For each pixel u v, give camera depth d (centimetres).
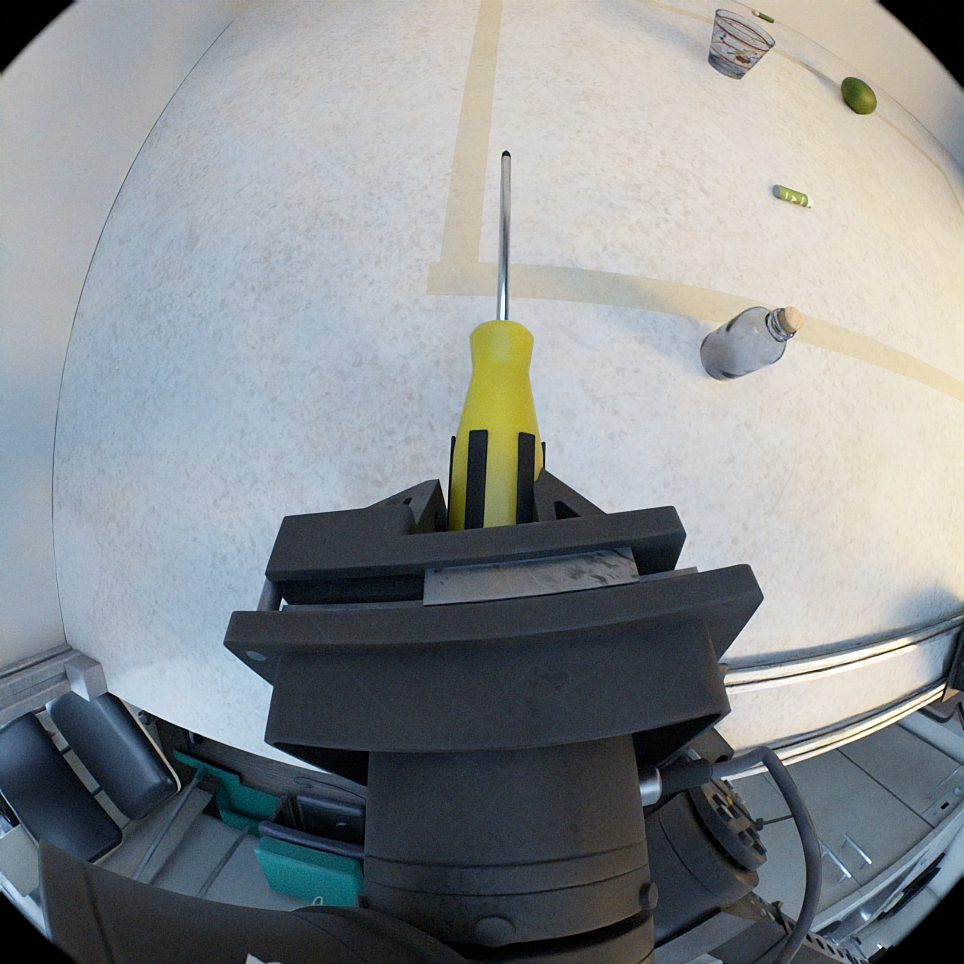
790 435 28.8
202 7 21.9
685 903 8.8
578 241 29.2
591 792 5.5
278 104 30.0
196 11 21.6
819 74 27.2
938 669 27.8
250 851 105.2
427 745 5.9
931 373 27.8
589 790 5.6
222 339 30.2
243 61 30.2
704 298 28.9
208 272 30.3
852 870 38.7
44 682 24.3
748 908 8.9
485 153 29.4
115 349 30.7
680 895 9.1
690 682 6.0
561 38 29.0
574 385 29.4
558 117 29.2
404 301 29.7
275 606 8.4
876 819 52.2
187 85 30.6
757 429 28.9
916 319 27.8
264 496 30.1
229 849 96.6
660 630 6.8
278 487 30.1
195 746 116.8
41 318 25.7
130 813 61.5
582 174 29.2
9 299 20.0
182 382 30.4
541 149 29.2
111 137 24.6
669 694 5.9
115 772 61.4
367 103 29.7
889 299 28.0
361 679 6.8
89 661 30.2
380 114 29.7
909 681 28.1
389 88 29.6
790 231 28.5
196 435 30.3
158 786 59.8
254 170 30.1
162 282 30.5
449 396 29.6
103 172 26.5
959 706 23.2
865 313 28.2
